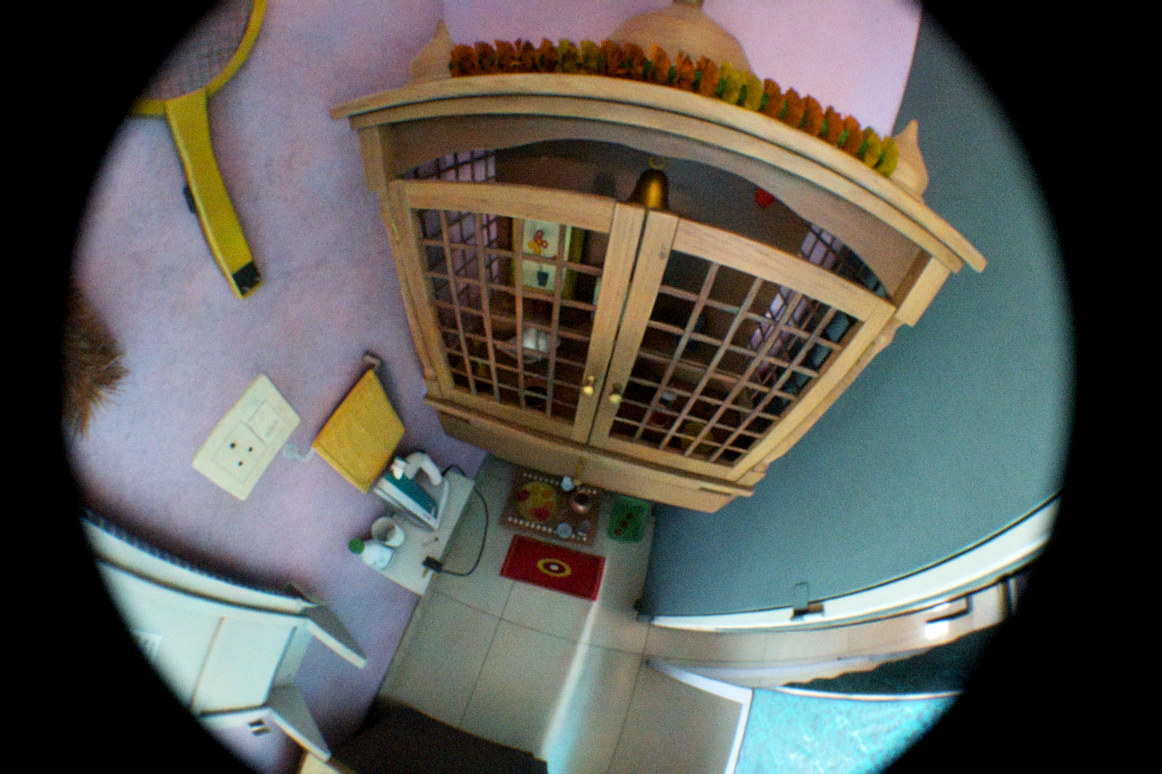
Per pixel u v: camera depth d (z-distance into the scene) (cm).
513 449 58.2
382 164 24.7
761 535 47.5
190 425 18.7
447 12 30.2
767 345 28.1
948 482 14.8
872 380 31.0
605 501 136.4
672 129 17.1
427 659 79.6
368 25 21.1
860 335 22.8
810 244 44.9
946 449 16.2
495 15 30.7
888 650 65.4
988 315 12.3
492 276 65.9
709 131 16.4
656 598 84.6
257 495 29.1
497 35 33.6
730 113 14.0
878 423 28.1
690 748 56.9
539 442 51.8
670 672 67.4
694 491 51.2
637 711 71.4
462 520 121.0
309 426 39.4
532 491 123.4
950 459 15.4
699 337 30.7
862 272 35.5
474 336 40.7
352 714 44.0
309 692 31.1
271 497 31.8
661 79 15.5
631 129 19.8
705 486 47.8
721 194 44.6
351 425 43.9
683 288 60.0
